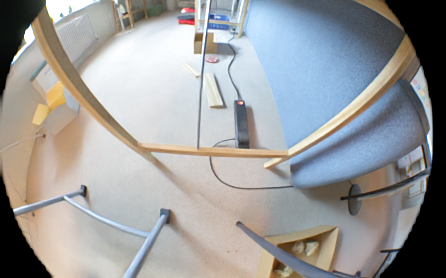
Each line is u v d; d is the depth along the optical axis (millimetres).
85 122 562
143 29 1361
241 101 680
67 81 91
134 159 512
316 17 220
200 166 533
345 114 167
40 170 307
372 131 134
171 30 1266
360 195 340
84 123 558
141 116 618
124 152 519
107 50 1041
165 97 689
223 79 801
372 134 134
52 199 164
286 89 517
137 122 599
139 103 657
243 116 634
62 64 66
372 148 133
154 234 277
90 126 555
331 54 226
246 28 1119
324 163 289
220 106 687
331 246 286
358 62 141
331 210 454
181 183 491
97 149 502
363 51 112
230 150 365
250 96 750
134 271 121
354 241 309
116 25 1294
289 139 497
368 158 142
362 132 164
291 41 415
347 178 207
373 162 128
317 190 512
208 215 442
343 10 100
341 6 96
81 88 121
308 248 332
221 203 469
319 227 393
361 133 167
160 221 355
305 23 288
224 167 541
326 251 294
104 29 1079
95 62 908
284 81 529
